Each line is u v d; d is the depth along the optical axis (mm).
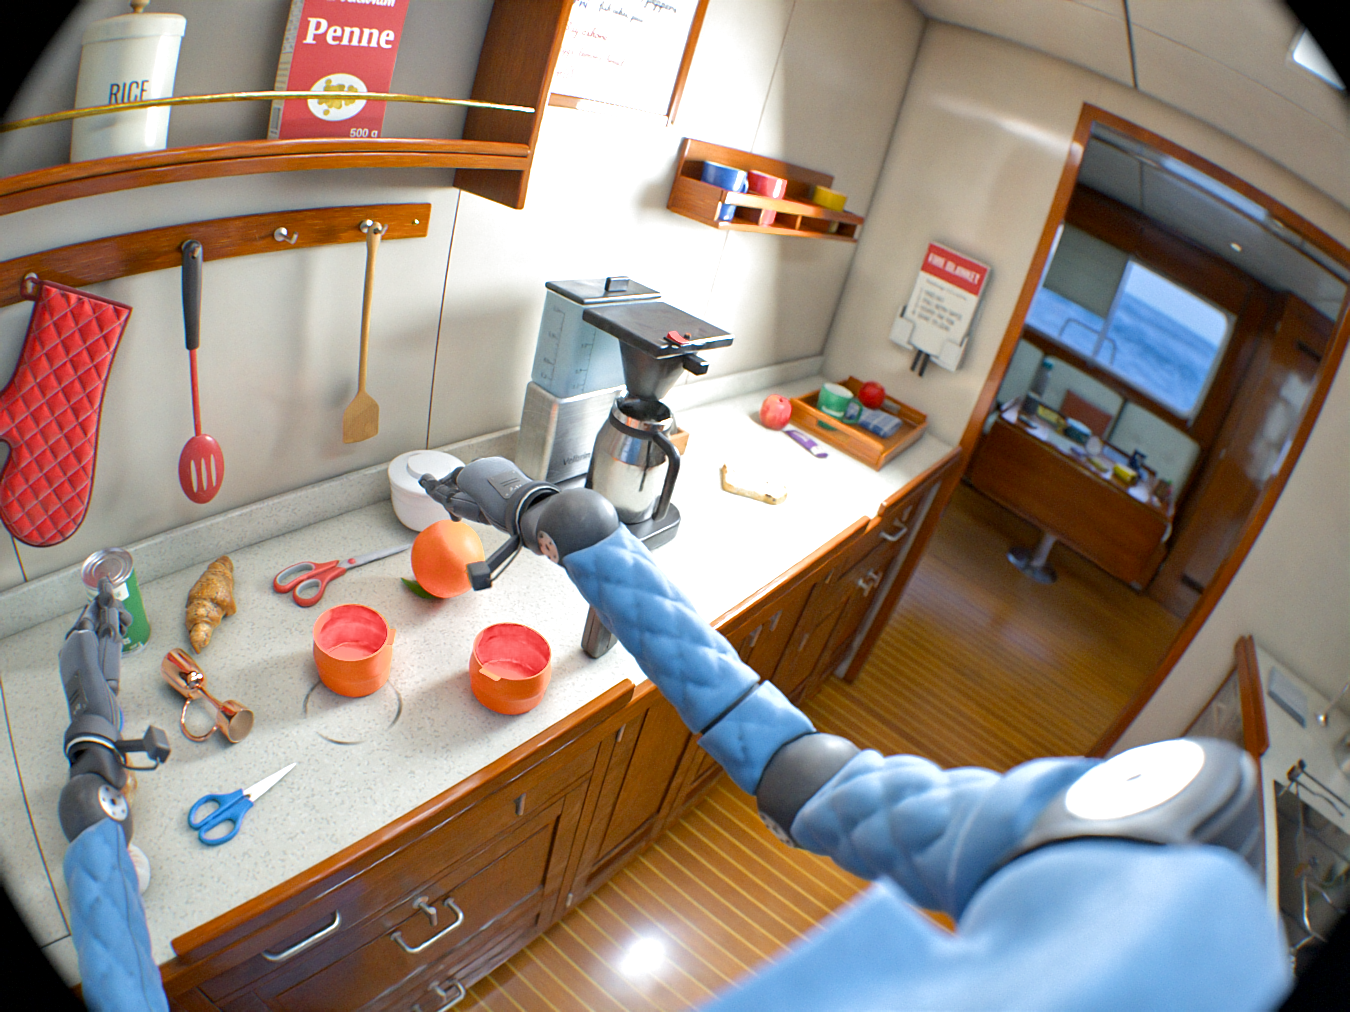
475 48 734
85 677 414
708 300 1461
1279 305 2697
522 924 1103
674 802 1444
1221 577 1433
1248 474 2943
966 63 1506
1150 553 2649
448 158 658
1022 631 2856
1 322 421
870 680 2348
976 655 2621
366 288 773
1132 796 199
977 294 1667
